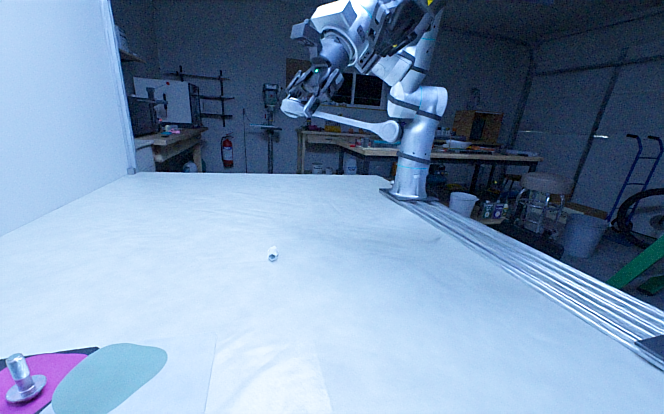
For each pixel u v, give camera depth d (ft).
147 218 2.557
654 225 8.938
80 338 1.216
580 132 12.771
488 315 1.560
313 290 1.672
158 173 4.293
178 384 1.037
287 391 1.049
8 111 2.135
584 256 8.345
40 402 0.941
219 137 13.628
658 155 9.572
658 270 5.882
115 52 3.652
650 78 10.476
